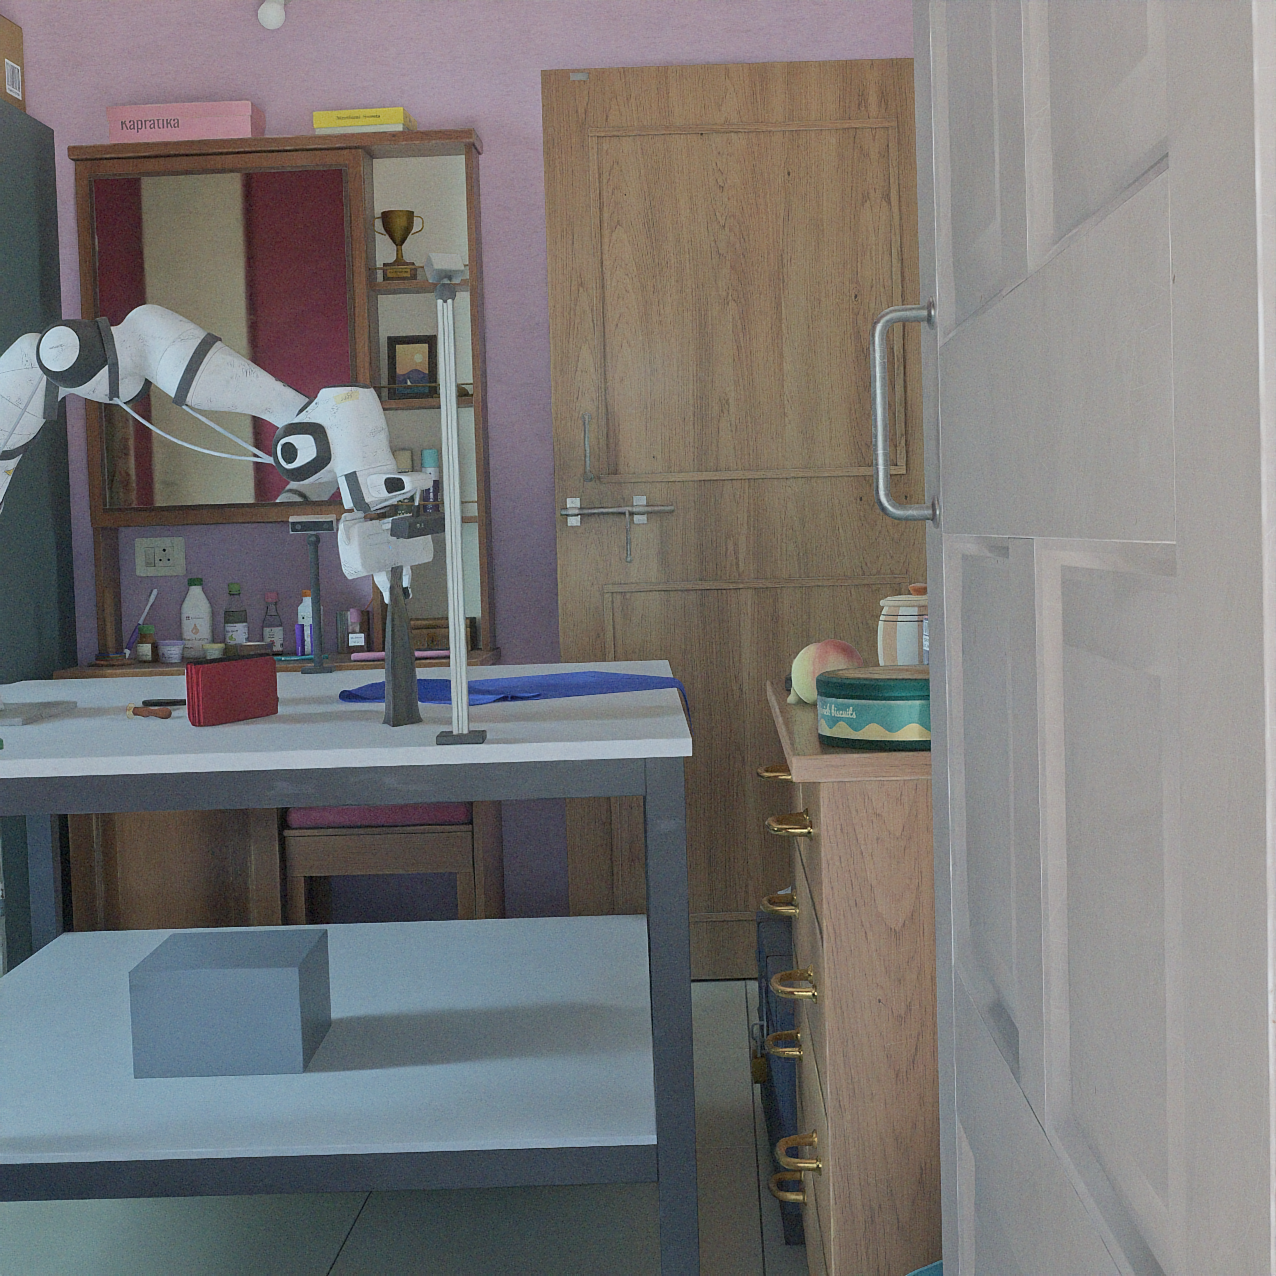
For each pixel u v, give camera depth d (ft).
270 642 14.093
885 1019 5.872
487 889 13.627
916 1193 5.898
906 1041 5.874
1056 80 2.722
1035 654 2.969
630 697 10.050
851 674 6.079
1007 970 3.478
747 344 13.936
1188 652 1.992
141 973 9.227
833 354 13.937
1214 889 1.913
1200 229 1.890
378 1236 9.233
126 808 8.069
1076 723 2.724
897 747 5.841
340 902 14.781
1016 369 3.065
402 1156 8.153
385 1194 9.822
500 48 14.387
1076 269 2.539
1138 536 2.217
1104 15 2.384
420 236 14.410
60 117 14.541
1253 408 1.725
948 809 4.165
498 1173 8.159
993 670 3.535
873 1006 5.872
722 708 14.075
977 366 3.512
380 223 14.416
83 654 14.755
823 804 5.845
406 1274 8.744
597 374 13.935
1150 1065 2.304
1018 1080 3.287
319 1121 8.493
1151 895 2.274
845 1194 5.906
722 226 13.892
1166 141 2.162
